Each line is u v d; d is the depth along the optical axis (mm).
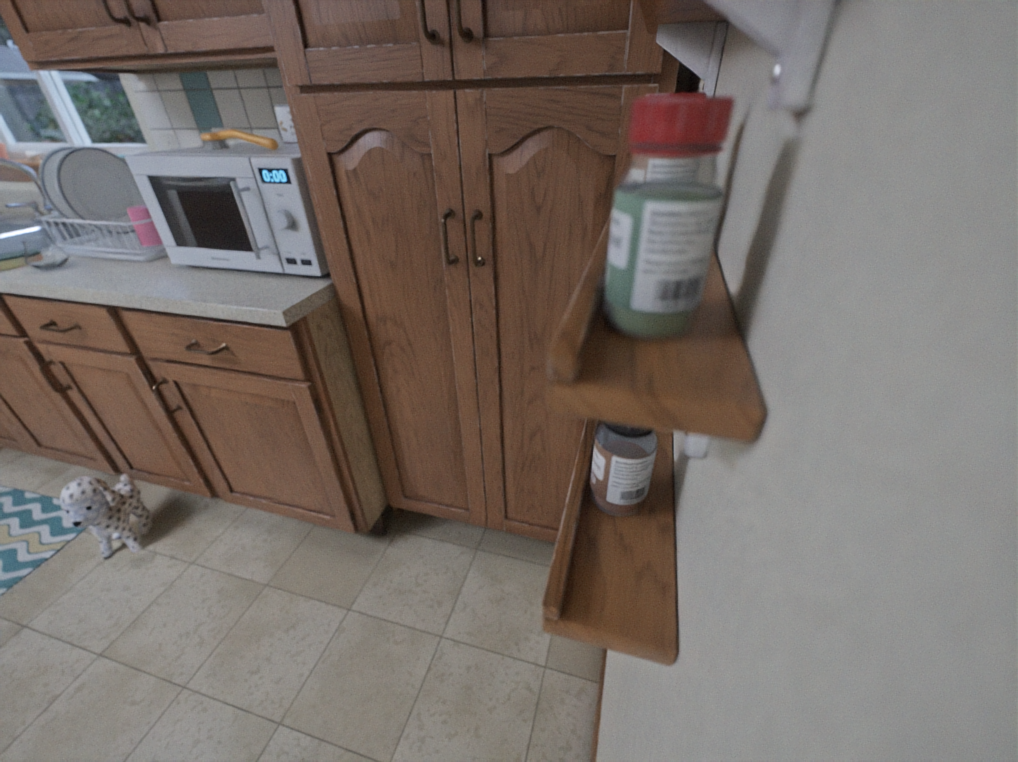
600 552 323
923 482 80
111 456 1664
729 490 207
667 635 273
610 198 830
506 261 946
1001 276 69
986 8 81
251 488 1471
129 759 1051
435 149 861
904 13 110
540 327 1006
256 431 1293
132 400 1387
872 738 84
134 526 1633
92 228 1429
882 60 117
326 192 973
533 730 1083
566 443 1168
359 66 820
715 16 430
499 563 1473
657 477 385
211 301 1032
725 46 457
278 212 1031
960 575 69
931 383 81
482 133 822
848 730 92
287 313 993
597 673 1187
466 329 1062
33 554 1535
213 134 1119
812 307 141
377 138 886
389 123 859
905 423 87
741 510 185
